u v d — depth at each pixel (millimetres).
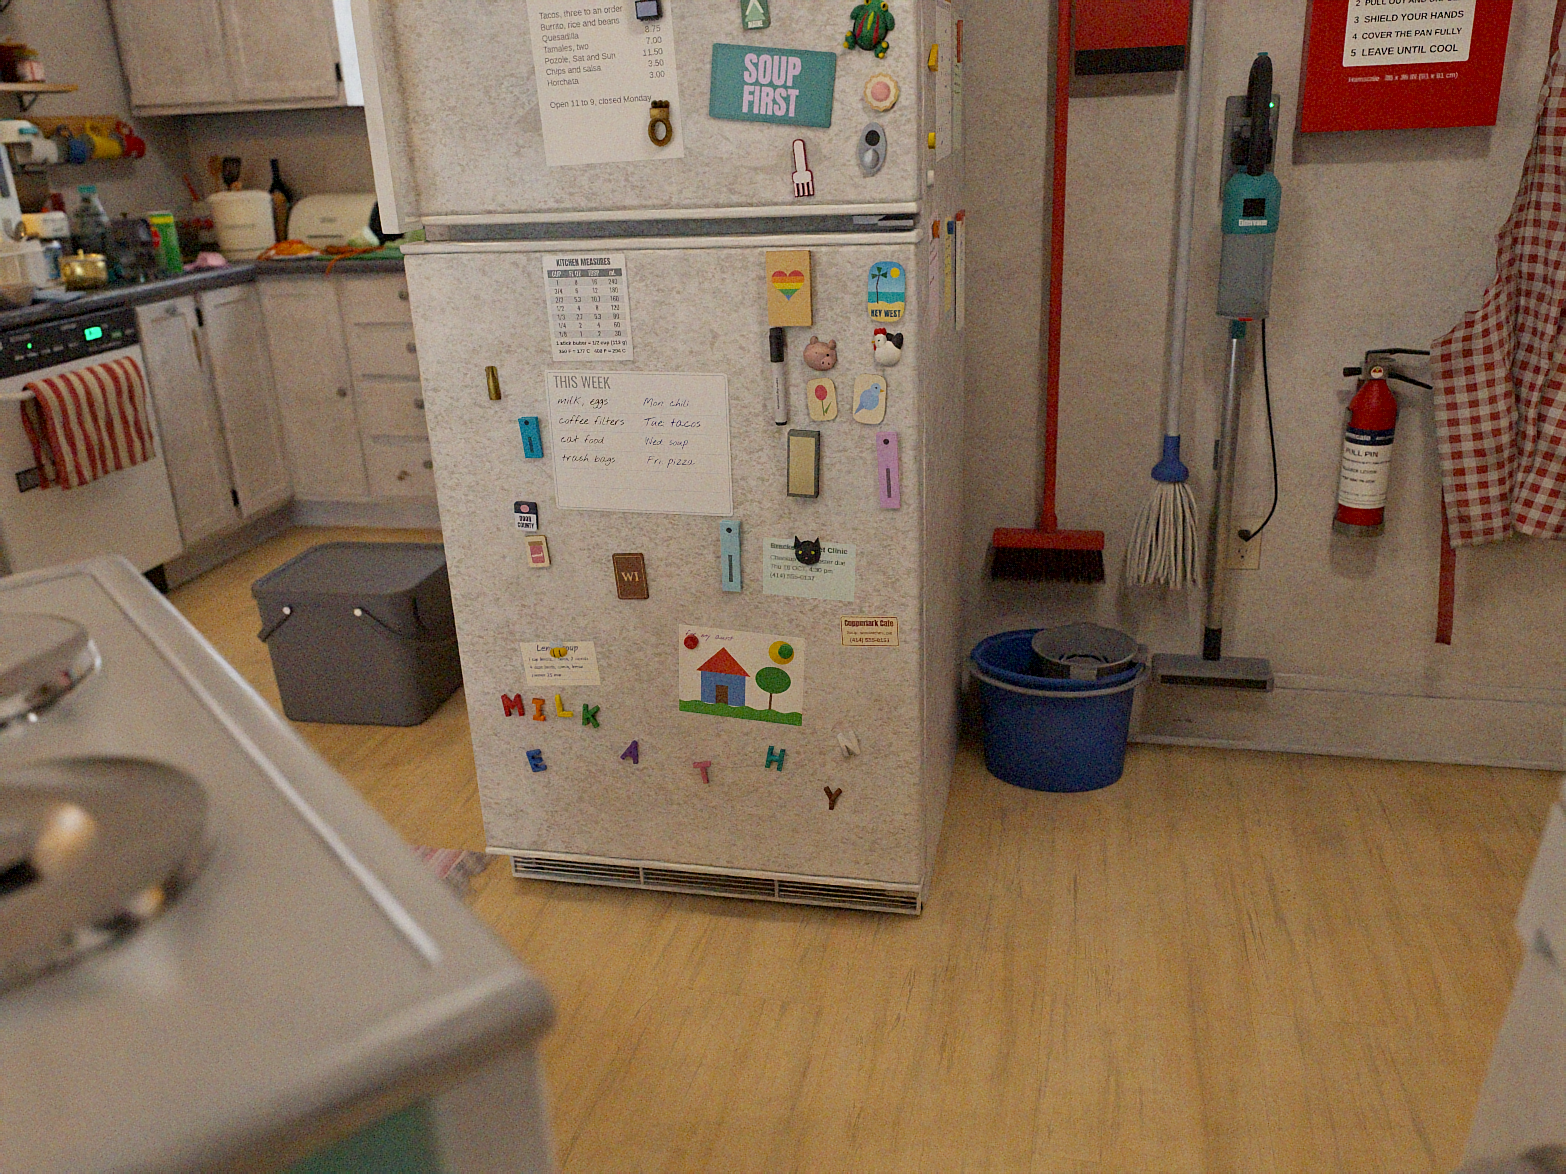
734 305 1786
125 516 3565
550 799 2148
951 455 2291
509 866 2371
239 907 695
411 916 670
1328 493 2478
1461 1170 845
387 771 2742
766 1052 1873
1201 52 2199
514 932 2177
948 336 2158
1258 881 2226
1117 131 2342
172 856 707
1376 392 2321
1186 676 2531
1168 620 2640
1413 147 2241
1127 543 2604
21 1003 625
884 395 1779
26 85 3677
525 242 1821
